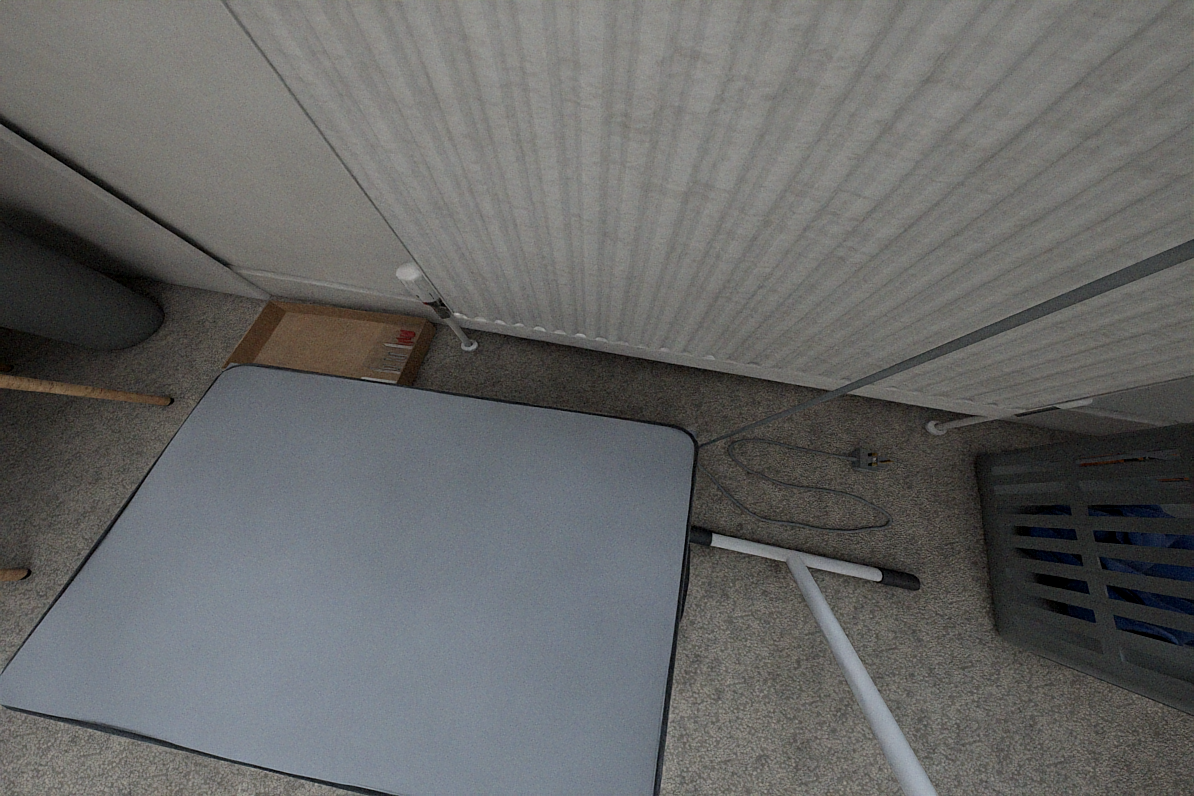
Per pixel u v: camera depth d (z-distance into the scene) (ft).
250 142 1.350
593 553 1.117
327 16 0.674
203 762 1.630
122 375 2.446
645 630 1.036
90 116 1.388
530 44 0.650
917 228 0.863
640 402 2.320
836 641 1.405
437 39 0.673
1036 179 0.708
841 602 1.855
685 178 0.844
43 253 2.021
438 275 1.504
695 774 1.594
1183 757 1.598
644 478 1.208
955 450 2.169
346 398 1.341
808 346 1.479
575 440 1.264
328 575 1.096
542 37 0.636
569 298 1.469
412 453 1.246
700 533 1.914
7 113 1.464
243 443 1.275
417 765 0.924
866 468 2.057
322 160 1.364
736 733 1.649
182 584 1.092
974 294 1.027
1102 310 0.989
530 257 1.258
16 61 1.214
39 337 2.580
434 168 0.966
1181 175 0.641
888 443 2.192
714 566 1.929
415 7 0.632
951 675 1.726
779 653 1.770
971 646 1.772
